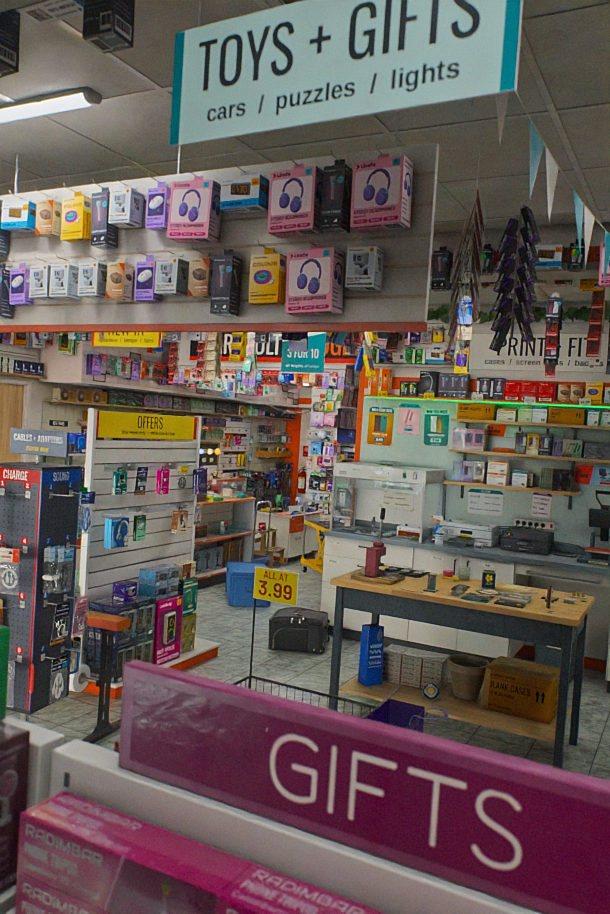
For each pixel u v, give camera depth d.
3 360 8.108
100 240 3.004
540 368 6.128
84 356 8.472
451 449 6.246
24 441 3.277
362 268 2.468
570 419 5.841
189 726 0.874
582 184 3.256
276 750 0.820
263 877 0.788
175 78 1.347
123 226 3.008
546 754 4.285
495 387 6.165
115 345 5.419
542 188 3.353
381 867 0.753
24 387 8.661
